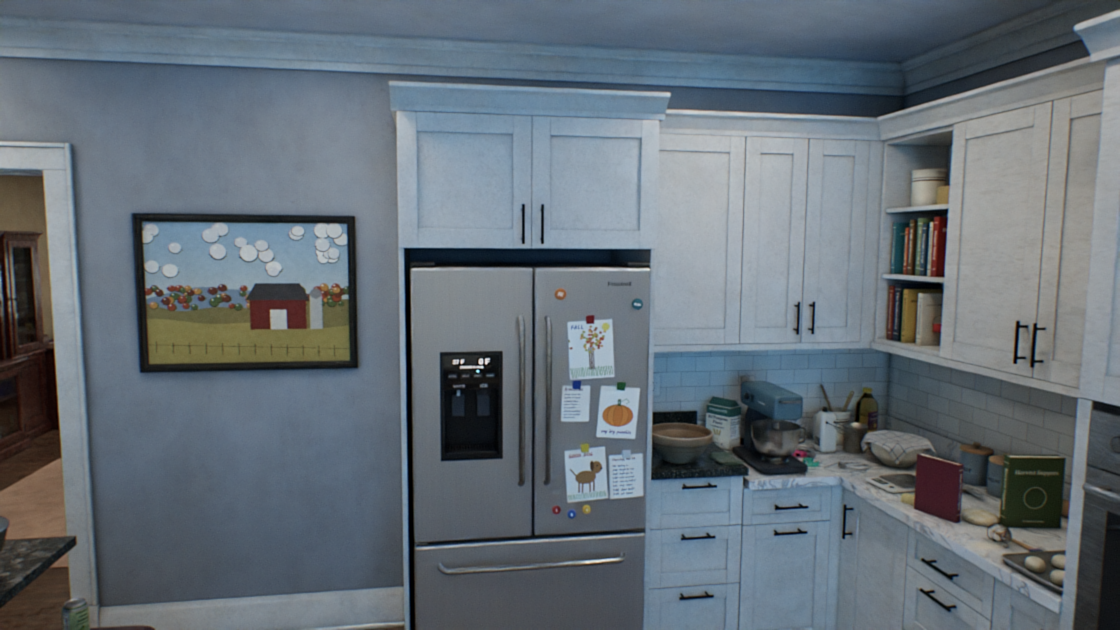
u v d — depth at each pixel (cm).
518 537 285.8
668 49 336.2
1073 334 234.3
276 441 337.2
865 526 302.8
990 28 298.2
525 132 274.3
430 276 266.7
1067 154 235.1
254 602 342.0
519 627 286.0
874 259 339.3
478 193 274.5
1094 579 194.1
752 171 325.0
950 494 262.4
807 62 349.9
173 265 321.8
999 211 264.5
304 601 345.4
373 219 334.3
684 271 325.4
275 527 341.1
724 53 341.6
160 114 315.3
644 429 286.1
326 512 344.3
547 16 288.7
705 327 329.7
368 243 335.0
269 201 326.2
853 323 340.6
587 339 278.4
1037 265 247.0
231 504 336.8
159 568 334.4
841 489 318.4
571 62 337.3
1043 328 243.7
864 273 339.2
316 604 346.1
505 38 319.9
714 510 310.2
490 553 281.0
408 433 297.8
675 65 344.6
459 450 277.3
